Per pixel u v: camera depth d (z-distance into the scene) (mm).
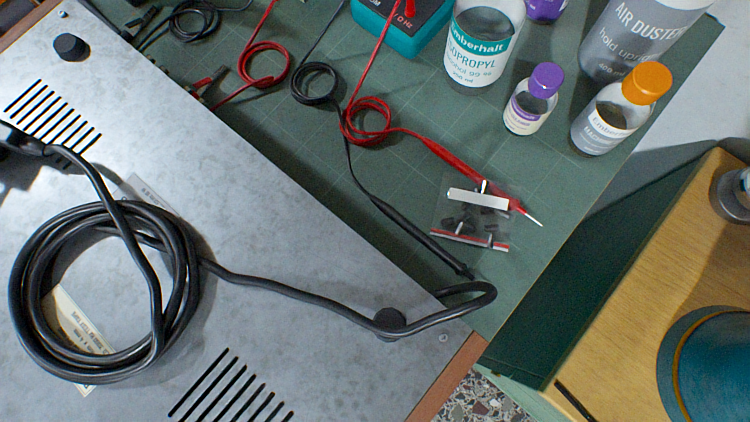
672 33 343
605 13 376
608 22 370
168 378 266
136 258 266
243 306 276
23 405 265
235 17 463
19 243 293
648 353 497
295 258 282
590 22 444
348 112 413
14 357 273
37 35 337
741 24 444
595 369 495
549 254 383
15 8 468
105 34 335
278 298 276
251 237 287
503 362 732
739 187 498
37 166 307
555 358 541
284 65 445
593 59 406
